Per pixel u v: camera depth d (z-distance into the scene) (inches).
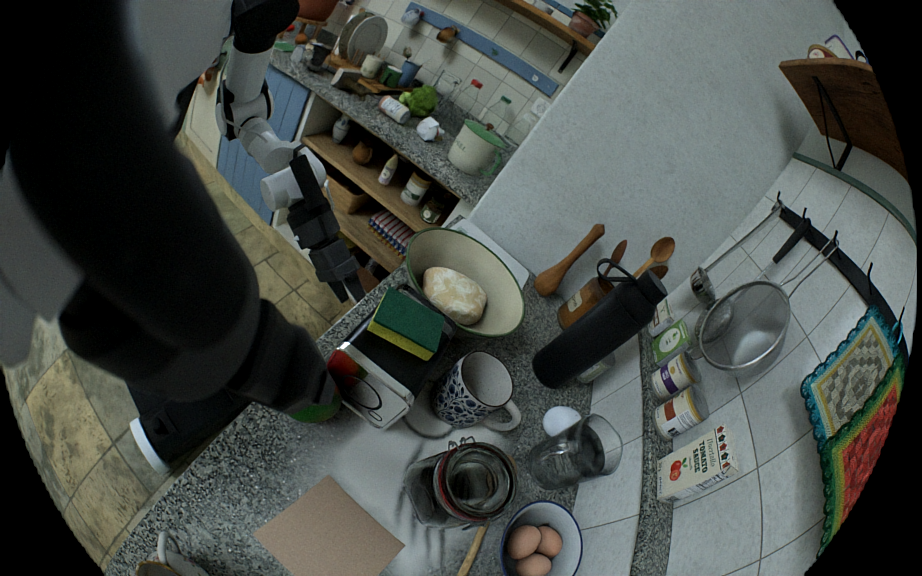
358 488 12.43
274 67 42.11
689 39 18.17
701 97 20.39
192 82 12.65
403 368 13.80
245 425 11.50
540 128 28.16
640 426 17.75
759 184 20.84
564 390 24.61
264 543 8.13
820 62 6.38
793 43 11.21
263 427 11.98
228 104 20.05
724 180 22.67
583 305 28.46
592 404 24.84
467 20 48.34
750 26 13.74
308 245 21.85
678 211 26.12
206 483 8.52
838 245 8.55
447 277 22.20
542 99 50.87
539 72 48.42
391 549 10.80
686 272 28.13
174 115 2.31
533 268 34.92
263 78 20.34
